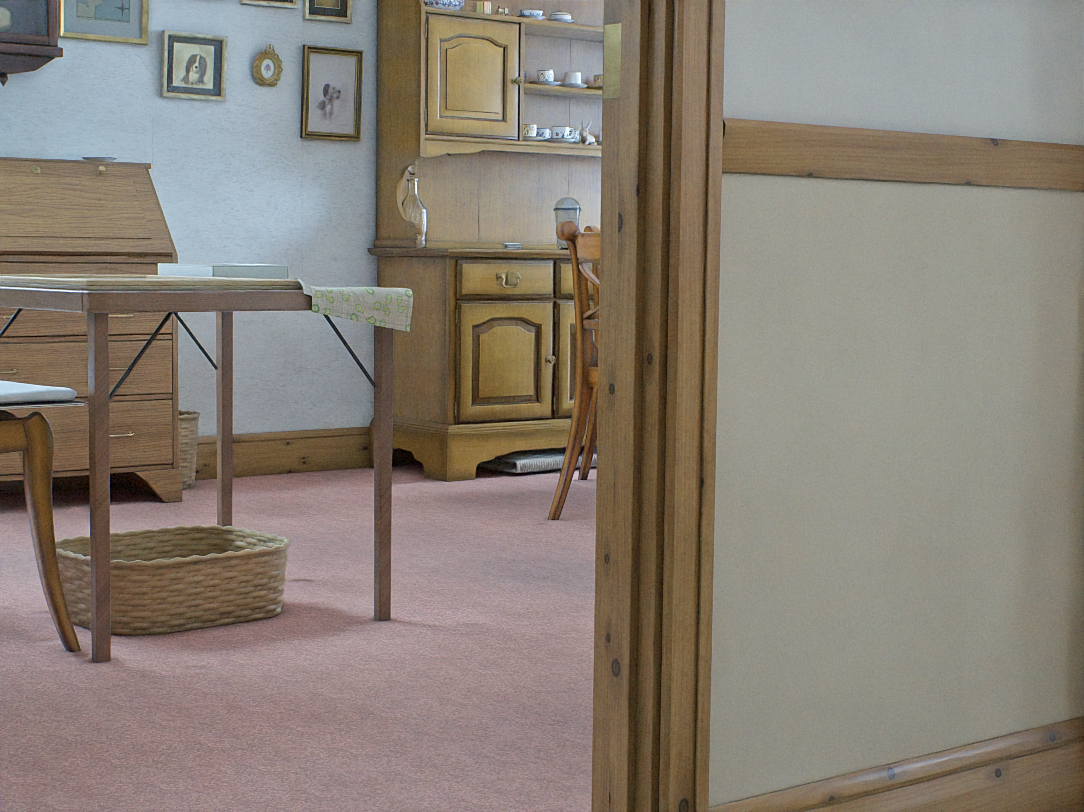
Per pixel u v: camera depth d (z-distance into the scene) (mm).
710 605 2018
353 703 3106
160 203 5940
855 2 2116
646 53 1959
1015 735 2403
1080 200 2409
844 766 2204
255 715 3018
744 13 2009
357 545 4774
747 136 2003
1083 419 2450
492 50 6372
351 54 6310
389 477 3783
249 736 2887
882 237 2174
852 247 2143
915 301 2220
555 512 5269
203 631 3676
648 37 1959
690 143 1952
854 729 2210
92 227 5356
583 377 5303
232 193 6100
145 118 5885
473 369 6181
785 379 2090
